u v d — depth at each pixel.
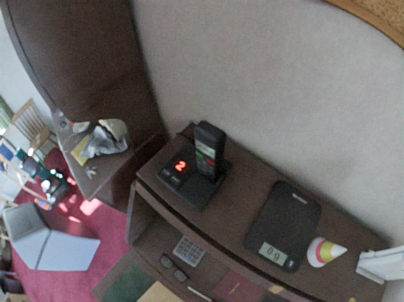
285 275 0.231
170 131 0.703
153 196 0.328
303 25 0.147
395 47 0.068
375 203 0.230
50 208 1.128
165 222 0.549
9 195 0.946
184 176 0.325
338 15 0.103
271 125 0.325
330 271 0.219
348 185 0.271
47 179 1.122
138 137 0.576
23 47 0.104
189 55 0.321
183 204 0.322
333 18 0.111
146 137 0.616
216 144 0.208
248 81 0.283
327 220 0.290
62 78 0.231
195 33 0.265
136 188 0.352
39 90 0.192
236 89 0.317
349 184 0.267
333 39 0.133
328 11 0.108
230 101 0.353
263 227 0.277
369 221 0.269
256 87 0.282
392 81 0.100
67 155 0.570
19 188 1.159
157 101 0.578
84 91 0.302
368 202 0.246
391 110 0.124
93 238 0.979
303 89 0.222
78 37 0.207
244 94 0.313
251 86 0.288
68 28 0.172
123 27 0.283
